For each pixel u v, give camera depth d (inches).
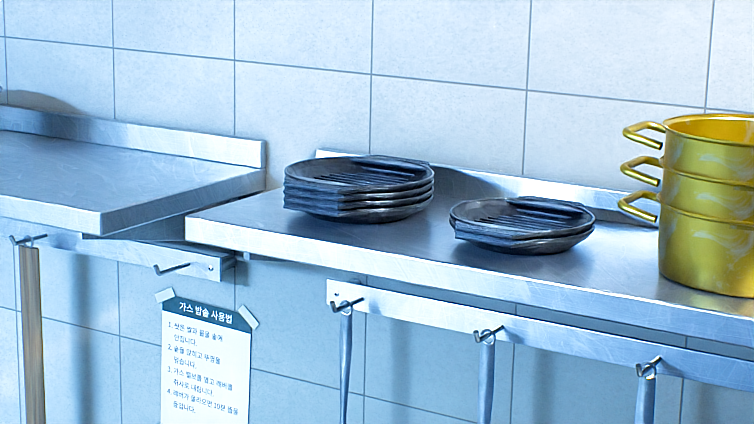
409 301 60.42
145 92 68.54
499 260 49.54
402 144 61.10
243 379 68.59
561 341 56.78
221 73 65.76
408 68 60.20
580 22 55.51
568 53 56.05
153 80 68.11
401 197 53.92
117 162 65.73
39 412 72.51
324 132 63.22
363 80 61.56
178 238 63.73
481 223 50.41
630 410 57.61
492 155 58.80
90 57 70.06
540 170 57.72
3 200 58.40
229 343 68.64
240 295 67.75
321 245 51.88
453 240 52.28
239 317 67.97
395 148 61.34
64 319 74.71
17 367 77.47
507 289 47.95
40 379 72.06
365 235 52.73
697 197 45.54
